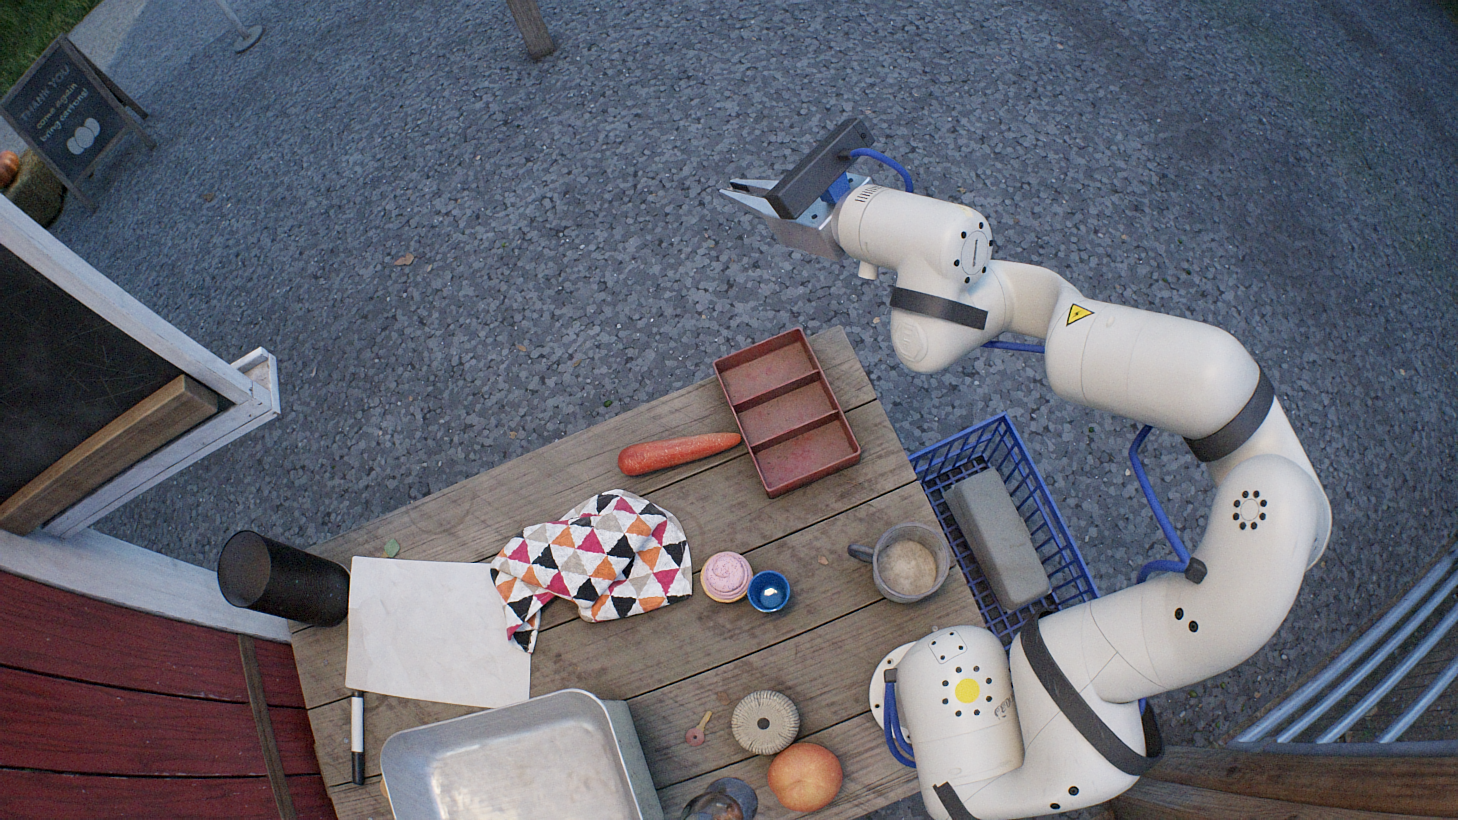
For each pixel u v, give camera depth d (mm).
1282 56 2064
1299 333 1700
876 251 664
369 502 1926
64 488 537
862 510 931
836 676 864
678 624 914
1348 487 1526
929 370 660
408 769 663
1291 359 1679
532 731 684
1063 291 571
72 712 548
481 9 2643
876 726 835
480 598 959
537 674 914
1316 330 1693
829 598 899
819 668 870
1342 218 1798
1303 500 353
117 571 714
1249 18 2150
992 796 504
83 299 403
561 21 2520
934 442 1765
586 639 922
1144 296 1813
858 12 2324
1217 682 1441
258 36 2941
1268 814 779
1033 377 1784
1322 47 2065
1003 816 495
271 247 2349
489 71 2474
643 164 2189
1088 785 446
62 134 2403
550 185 2215
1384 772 595
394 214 2286
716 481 972
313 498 1958
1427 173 1802
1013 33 2211
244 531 825
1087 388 525
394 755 654
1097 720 449
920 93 2153
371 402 2038
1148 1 2219
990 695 548
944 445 1488
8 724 445
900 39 2251
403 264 2199
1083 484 1671
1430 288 1658
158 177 2705
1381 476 1512
